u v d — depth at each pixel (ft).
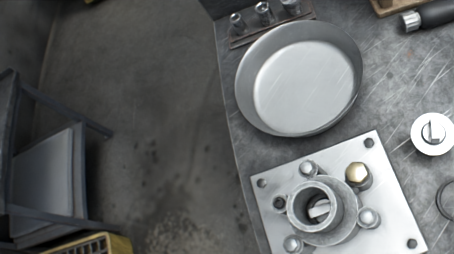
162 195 3.817
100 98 4.467
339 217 0.819
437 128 1.016
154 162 4.018
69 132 3.357
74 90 4.540
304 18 1.376
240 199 3.846
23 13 4.358
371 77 1.262
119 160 4.006
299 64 1.278
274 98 1.213
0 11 3.678
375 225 0.885
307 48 1.311
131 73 4.678
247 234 3.656
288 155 1.126
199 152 4.106
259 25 1.348
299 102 1.206
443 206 1.052
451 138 1.059
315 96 1.216
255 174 1.070
